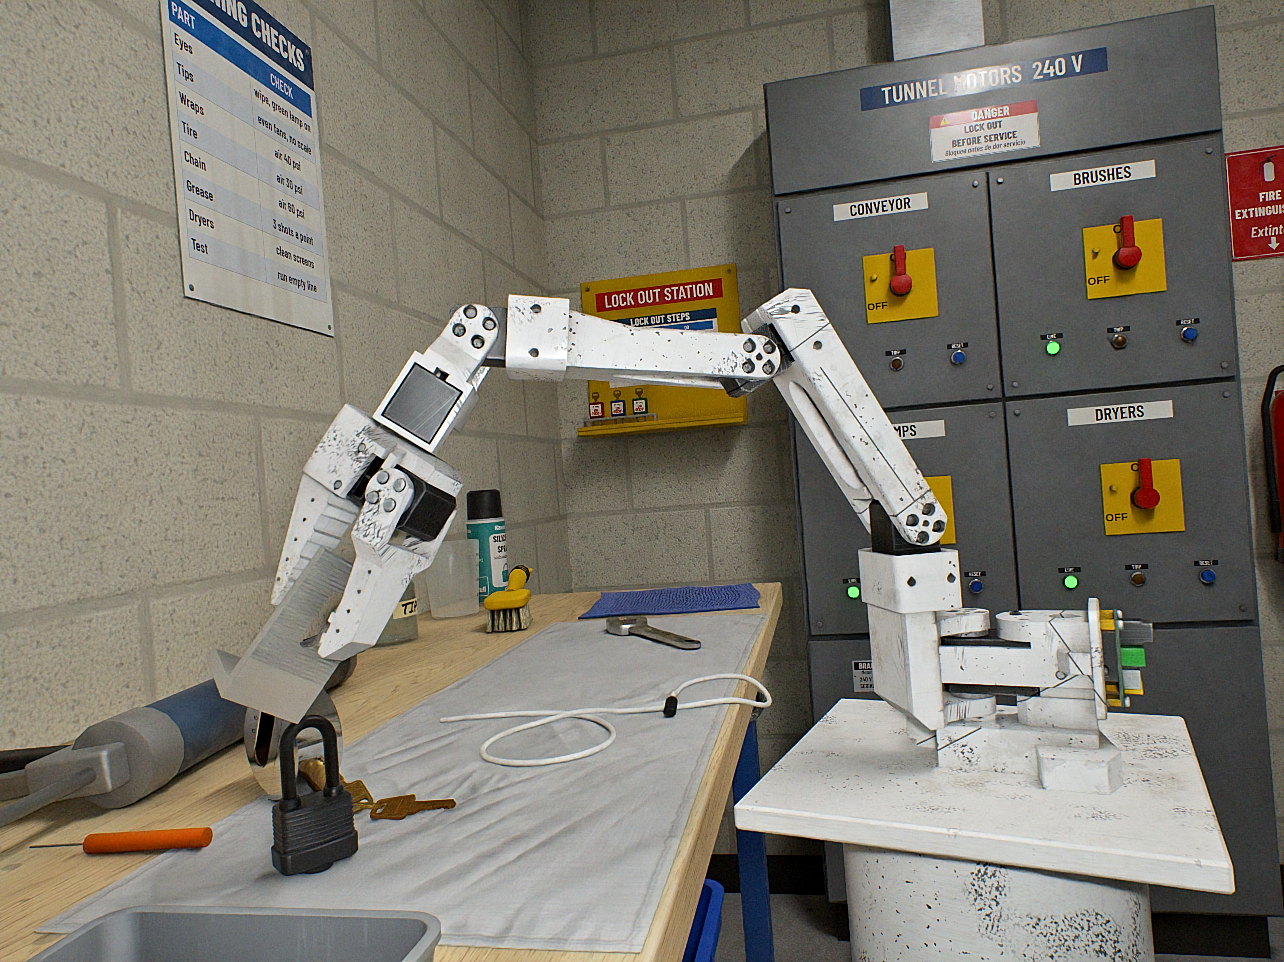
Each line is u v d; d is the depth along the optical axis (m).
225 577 0.999
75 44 0.850
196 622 0.948
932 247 1.885
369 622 0.392
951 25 1.983
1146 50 1.793
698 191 2.248
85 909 0.432
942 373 1.885
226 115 1.060
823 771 0.446
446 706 0.788
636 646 1.005
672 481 2.275
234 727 0.685
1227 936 1.827
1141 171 1.798
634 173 2.282
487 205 1.923
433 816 0.519
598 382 2.302
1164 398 1.797
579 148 2.312
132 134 0.912
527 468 2.052
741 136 2.223
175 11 0.987
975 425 1.873
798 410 0.456
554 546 2.210
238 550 1.024
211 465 0.990
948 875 0.391
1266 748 1.770
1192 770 0.411
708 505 2.257
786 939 2.015
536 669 0.920
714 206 2.240
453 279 1.706
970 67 1.863
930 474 1.894
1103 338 1.818
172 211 0.960
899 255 1.861
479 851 0.463
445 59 1.753
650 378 0.442
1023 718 0.430
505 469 1.908
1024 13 2.080
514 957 0.357
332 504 0.410
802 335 0.415
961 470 1.880
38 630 0.761
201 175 1.007
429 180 1.632
